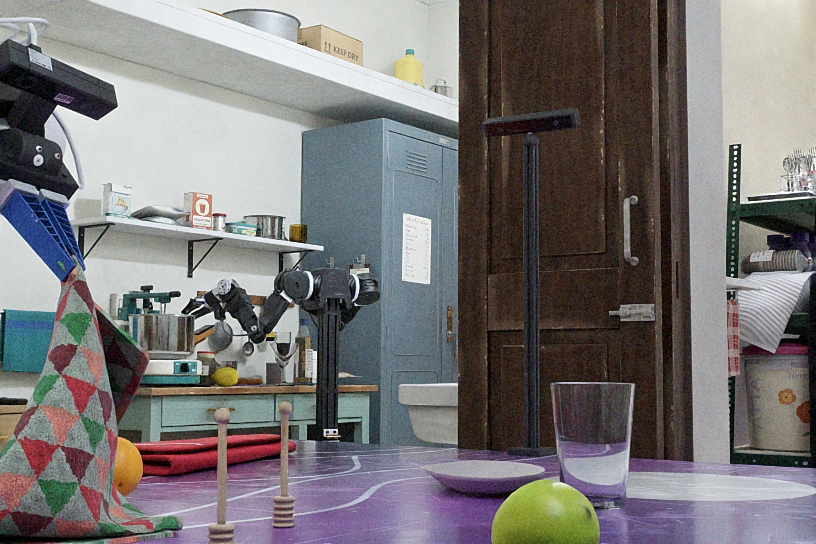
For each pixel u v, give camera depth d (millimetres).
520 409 2250
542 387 2224
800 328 3691
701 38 2334
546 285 2232
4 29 3795
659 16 2225
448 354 5020
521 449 1793
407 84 4901
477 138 2359
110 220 3858
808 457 2976
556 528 689
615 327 2135
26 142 968
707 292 2289
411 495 1217
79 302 912
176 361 3710
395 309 4716
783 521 1027
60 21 3738
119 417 973
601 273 2162
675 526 989
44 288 3871
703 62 2337
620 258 2140
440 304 4989
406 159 4835
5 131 982
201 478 1388
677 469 1562
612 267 2159
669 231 2177
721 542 898
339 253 4804
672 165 2203
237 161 4667
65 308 913
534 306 1826
